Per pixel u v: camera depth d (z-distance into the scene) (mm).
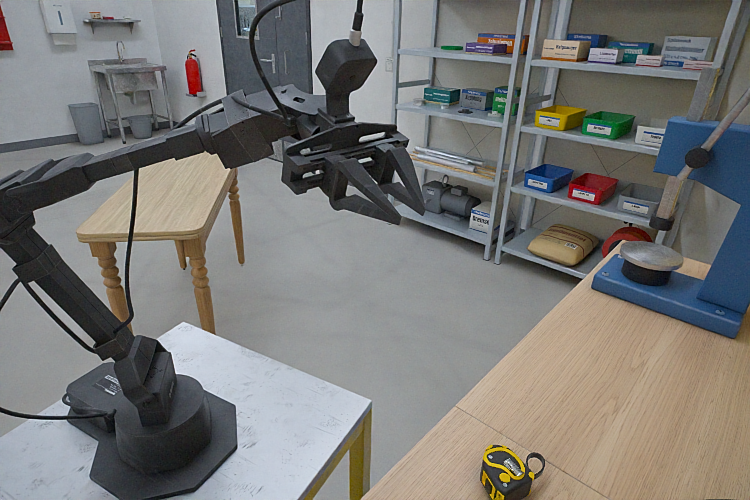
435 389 2067
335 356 2251
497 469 620
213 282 2838
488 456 638
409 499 620
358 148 486
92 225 1738
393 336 2403
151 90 6147
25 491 653
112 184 4378
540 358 885
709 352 913
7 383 2037
